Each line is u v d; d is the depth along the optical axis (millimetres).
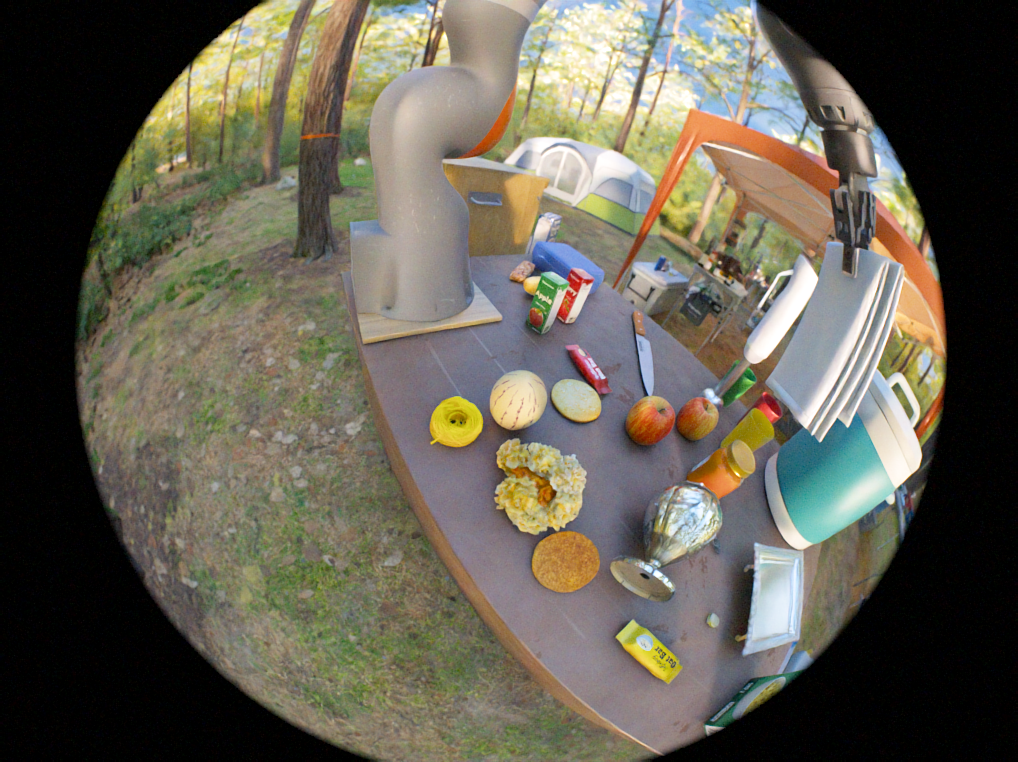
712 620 175
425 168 327
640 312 769
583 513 303
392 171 319
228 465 763
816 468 251
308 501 834
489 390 421
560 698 282
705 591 219
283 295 1697
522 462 305
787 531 267
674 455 399
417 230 395
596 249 4219
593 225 5827
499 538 262
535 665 265
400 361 420
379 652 482
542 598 215
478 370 446
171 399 773
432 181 348
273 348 1326
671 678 117
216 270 1665
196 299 1346
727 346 2916
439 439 335
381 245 408
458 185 737
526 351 509
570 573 234
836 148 75
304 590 560
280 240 2362
